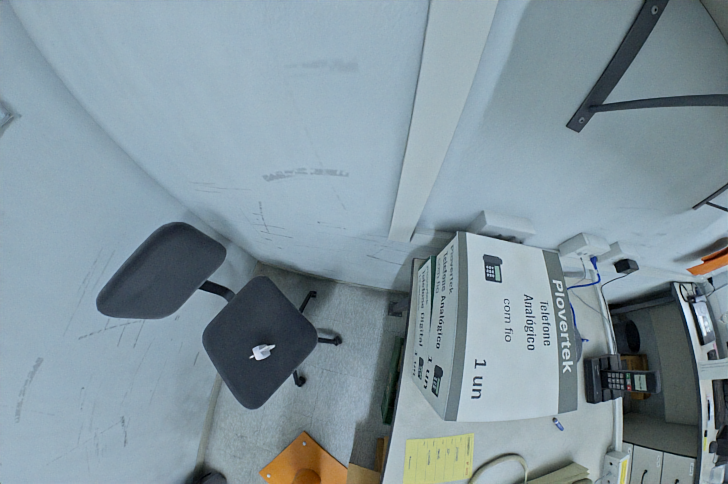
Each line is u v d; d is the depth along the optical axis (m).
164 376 0.405
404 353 0.313
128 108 0.170
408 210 0.302
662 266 0.258
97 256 0.238
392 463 0.193
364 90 0.162
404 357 0.309
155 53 0.106
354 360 0.861
